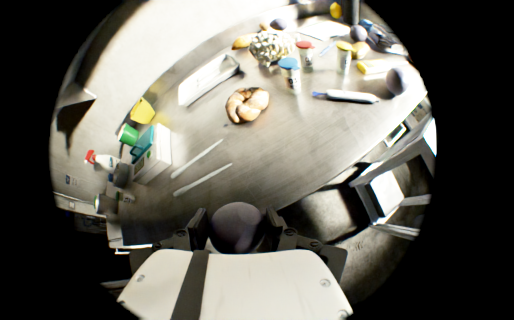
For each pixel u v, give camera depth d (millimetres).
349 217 731
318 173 181
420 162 477
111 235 488
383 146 745
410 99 117
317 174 181
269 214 115
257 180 216
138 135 493
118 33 205
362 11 221
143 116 425
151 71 414
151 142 292
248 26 387
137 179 304
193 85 407
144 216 303
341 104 196
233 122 263
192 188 262
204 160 273
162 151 299
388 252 423
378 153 758
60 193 484
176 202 268
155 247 69
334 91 192
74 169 498
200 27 346
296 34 273
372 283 368
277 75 279
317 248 67
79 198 761
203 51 433
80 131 378
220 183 241
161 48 355
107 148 584
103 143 540
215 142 278
